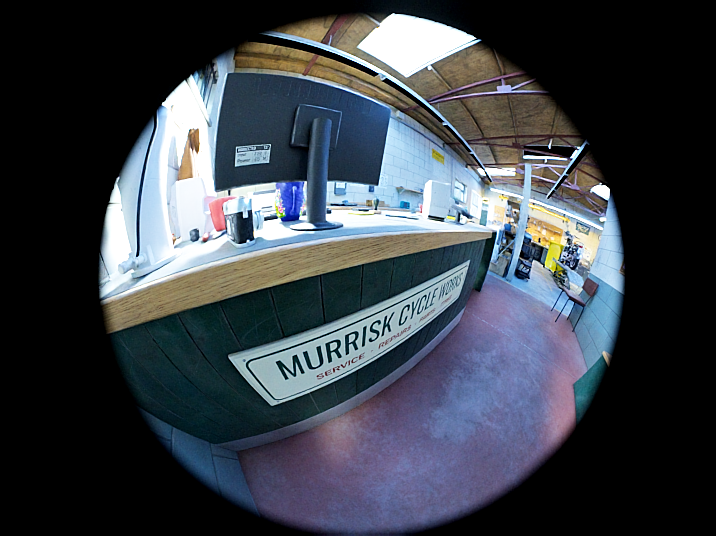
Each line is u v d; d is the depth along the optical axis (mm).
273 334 271
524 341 999
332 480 299
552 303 1547
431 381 857
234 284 163
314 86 180
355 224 372
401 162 2792
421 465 358
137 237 65
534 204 3953
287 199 391
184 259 151
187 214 276
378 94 1651
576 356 513
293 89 164
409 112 2176
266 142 223
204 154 676
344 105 251
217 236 266
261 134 204
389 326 497
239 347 230
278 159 265
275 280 199
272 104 168
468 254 792
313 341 330
